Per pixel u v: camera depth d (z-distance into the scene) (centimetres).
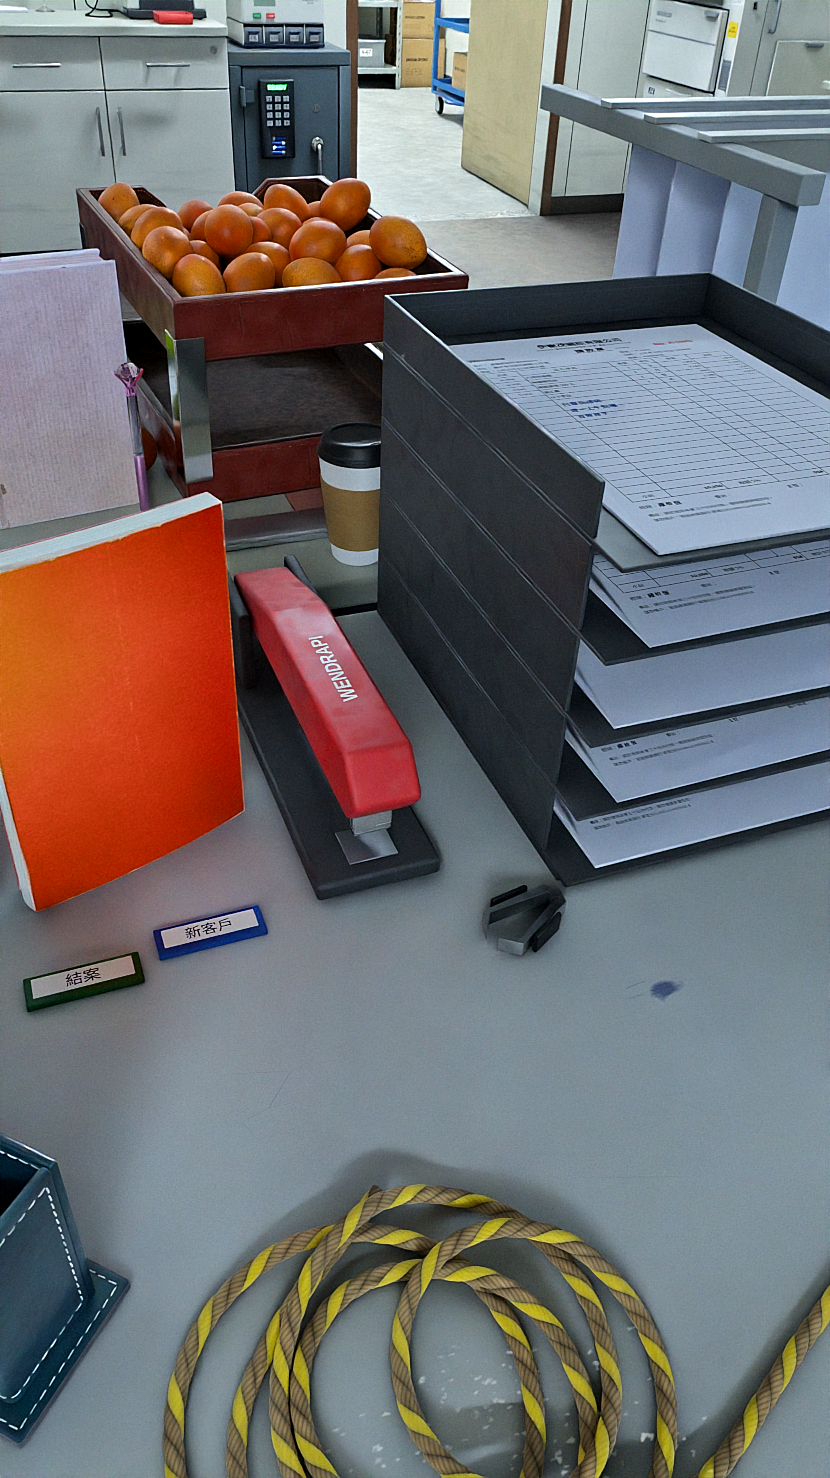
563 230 490.7
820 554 63.6
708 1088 54.1
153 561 54.3
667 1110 53.0
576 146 497.9
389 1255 46.9
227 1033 55.6
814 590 60.3
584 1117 52.6
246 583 74.6
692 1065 55.1
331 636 66.5
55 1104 52.0
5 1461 40.3
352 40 439.6
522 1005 57.7
